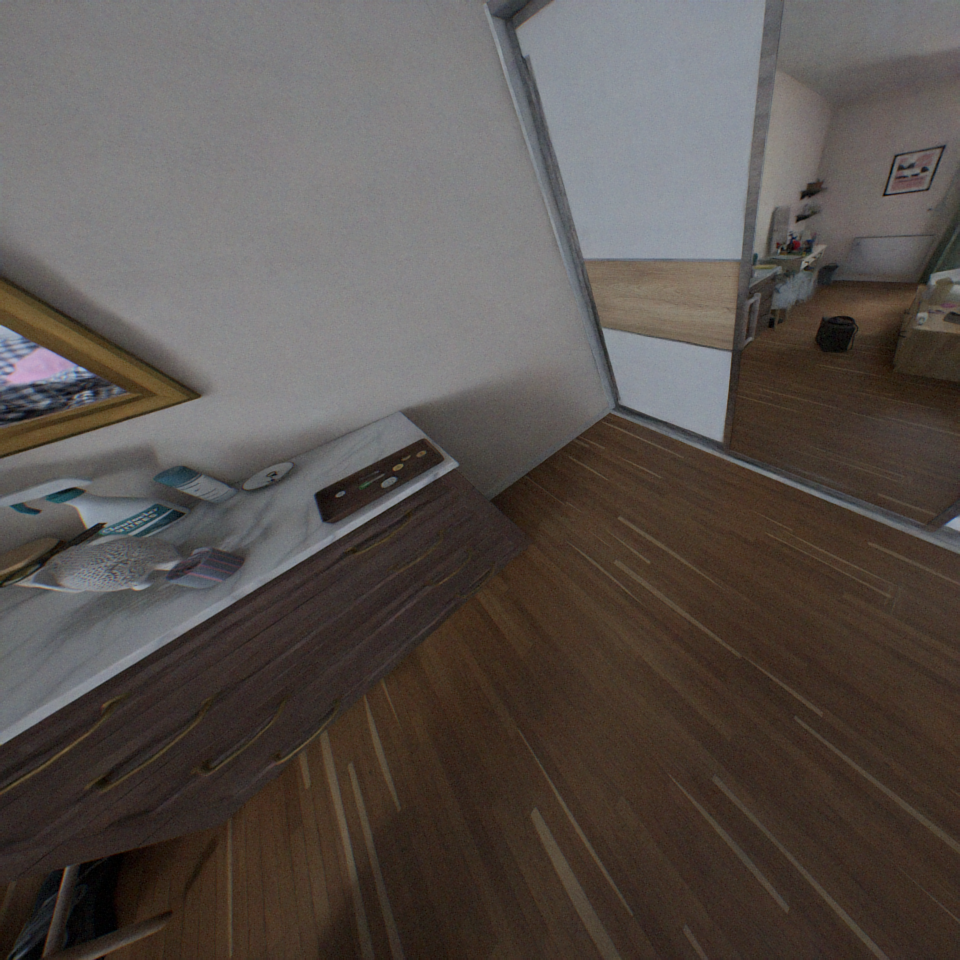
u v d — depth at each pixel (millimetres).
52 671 463
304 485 768
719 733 775
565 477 1592
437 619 957
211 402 732
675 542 1224
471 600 1114
